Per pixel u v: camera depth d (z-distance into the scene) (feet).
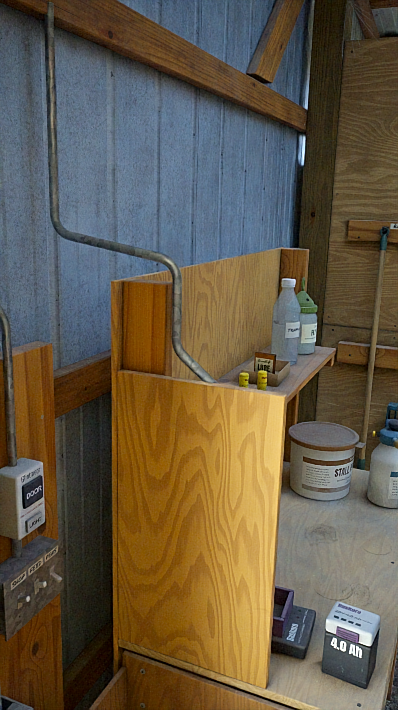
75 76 4.102
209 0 5.845
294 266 6.771
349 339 9.401
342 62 8.619
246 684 3.930
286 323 5.881
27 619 3.624
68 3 3.739
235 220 7.210
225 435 3.611
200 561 3.874
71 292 4.356
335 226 9.130
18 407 3.576
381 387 9.361
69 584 4.819
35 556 3.670
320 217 9.184
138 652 4.240
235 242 7.292
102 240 3.765
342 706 3.768
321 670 4.054
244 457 3.592
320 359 6.267
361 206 8.922
